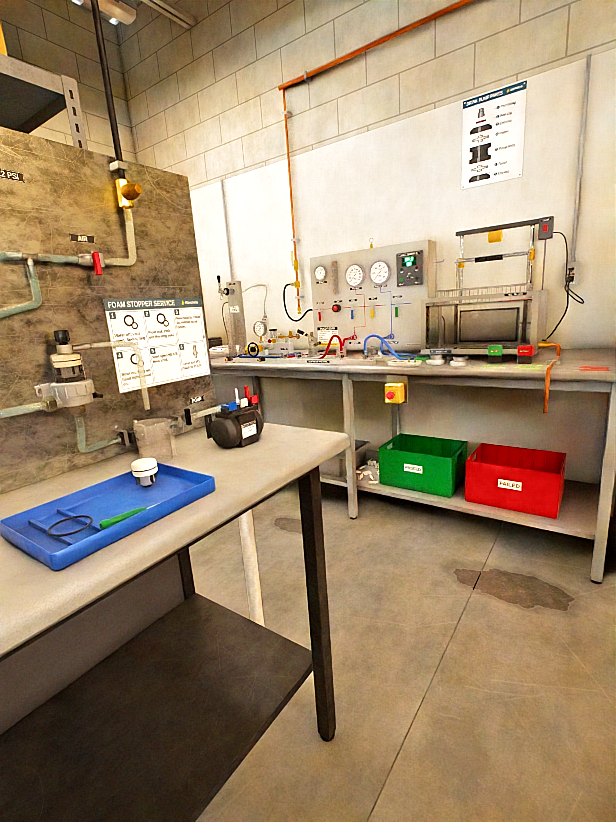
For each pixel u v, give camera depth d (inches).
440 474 83.47
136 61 134.62
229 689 42.04
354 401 117.36
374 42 90.49
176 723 38.88
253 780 42.71
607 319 80.20
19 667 40.25
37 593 18.08
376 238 102.63
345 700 50.71
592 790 39.87
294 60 104.09
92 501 26.84
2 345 28.68
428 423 106.20
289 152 110.86
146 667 45.41
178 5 120.17
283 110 109.00
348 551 81.64
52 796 33.54
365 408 115.83
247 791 41.76
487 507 79.03
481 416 98.18
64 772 35.28
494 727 46.33
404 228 98.17
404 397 76.63
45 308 30.68
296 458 32.46
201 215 133.99
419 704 49.57
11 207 28.43
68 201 31.34
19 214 28.85
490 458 88.56
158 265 38.00
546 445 91.60
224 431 34.85
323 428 125.92
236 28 111.24
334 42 97.47
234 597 70.60
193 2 117.03
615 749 43.28
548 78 76.83
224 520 25.76
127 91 140.15
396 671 54.24
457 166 88.76
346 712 49.20
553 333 85.87
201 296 42.31
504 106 81.52
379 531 88.10
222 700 40.89
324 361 87.40
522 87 79.22
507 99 80.98
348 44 95.78
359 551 81.39
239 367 99.19
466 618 62.43
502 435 96.45
